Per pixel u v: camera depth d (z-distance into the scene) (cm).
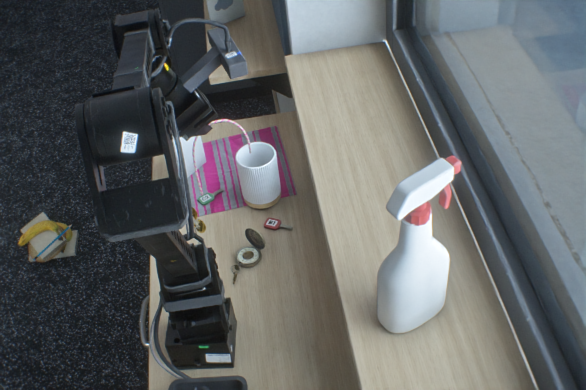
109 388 202.0
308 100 131.8
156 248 74.9
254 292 116.3
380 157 117.8
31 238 240.9
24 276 238.6
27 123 306.9
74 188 270.2
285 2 141.7
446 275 88.6
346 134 123.2
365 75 136.0
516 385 83.9
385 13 140.2
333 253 103.3
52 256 238.9
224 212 131.1
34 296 231.4
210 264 99.3
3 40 368.6
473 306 93.5
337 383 102.0
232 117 292.5
